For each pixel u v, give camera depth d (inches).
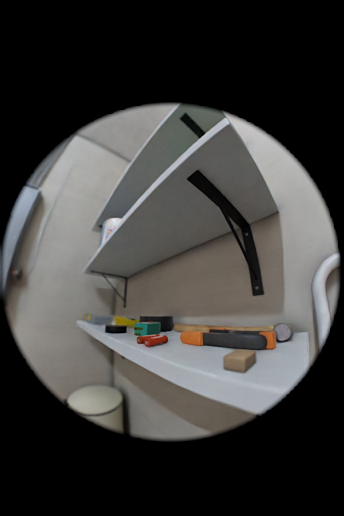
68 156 37.81
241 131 16.94
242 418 10.55
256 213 12.96
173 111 12.40
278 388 2.81
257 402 3.02
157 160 19.11
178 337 12.59
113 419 20.83
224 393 3.81
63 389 25.47
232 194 10.89
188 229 16.21
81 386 28.37
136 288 31.84
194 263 20.11
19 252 26.16
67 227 35.29
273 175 13.03
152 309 25.68
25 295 25.67
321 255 9.13
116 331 14.25
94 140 44.77
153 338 9.17
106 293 39.28
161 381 20.27
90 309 35.31
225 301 15.45
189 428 14.39
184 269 21.41
